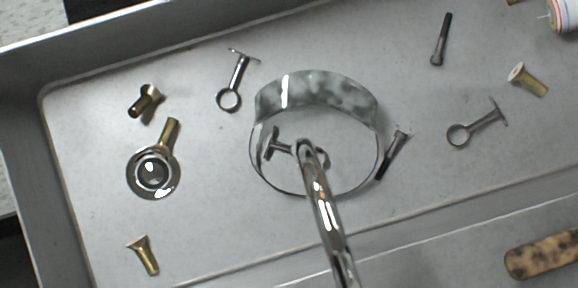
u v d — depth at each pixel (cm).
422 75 164.8
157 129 164.5
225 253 163.9
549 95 164.7
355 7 165.2
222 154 164.4
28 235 144.8
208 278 163.5
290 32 165.1
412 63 164.9
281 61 164.9
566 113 164.6
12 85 155.4
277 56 164.9
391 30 165.1
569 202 144.6
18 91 157.7
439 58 163.4
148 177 164.0
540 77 164.8
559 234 141.2
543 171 164.3
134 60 164.8
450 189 164.2
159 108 164.7
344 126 164.6
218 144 164.5
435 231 147.7
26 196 148.6
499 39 165.0
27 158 153.6
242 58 163.4
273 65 164.9
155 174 164.0
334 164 164.4
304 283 144.2
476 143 164.5
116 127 164.5
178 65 164.9
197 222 164.0
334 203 116.2
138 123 164.6
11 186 144.6
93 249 163.9
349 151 164.4
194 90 164.7
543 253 141.0
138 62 164.9
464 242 144.4
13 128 151.9
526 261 140.9
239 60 163.5
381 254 144.3
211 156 164.4
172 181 164.1
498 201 155.1
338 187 164.2
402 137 163.0
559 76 164.8
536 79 163.3
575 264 144.3
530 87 163.3
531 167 164.3
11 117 152.4
